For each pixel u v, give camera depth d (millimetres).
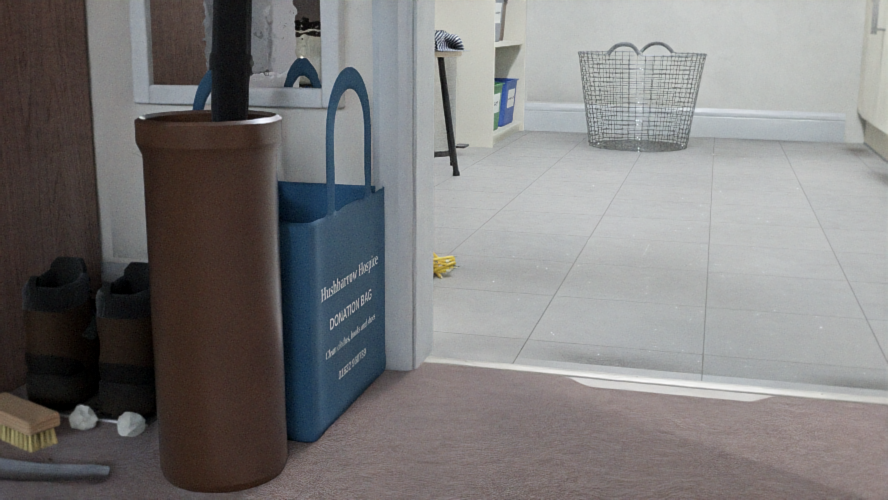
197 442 1187
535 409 1472
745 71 4879
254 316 1176
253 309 1173
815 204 3154
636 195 3289
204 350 1160
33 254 1554
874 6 4024
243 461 1201
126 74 1662
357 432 1385
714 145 4649
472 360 1676
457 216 2916
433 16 1601
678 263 2367
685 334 1829
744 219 2902
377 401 1498
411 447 1338
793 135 4871
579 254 2452
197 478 1198
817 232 2729
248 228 1150
